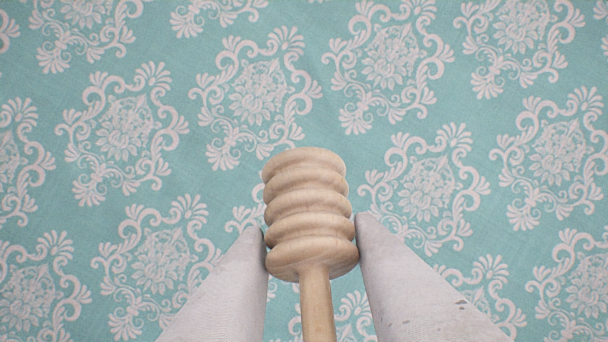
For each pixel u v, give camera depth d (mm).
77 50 399
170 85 399
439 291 69
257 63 400
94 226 397
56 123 398
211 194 399
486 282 400
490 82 402
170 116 399
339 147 400
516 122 402
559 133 402
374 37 402
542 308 401
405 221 400
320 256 89
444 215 401
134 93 399
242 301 76
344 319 399
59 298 397
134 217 398
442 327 61
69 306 397
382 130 401
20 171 397
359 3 402
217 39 400
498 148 402
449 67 402
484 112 402
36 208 397
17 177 397
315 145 400
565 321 401
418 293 69
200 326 69
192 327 69
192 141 399
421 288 71
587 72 403
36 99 398
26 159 397
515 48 403
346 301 399
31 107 398
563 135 402
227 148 399
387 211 400
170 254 398
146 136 399
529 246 401
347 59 401
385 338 67
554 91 403
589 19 404
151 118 399
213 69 400
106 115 398
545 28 403
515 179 402
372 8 402
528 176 402
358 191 400
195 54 400
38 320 396
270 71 400
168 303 397
